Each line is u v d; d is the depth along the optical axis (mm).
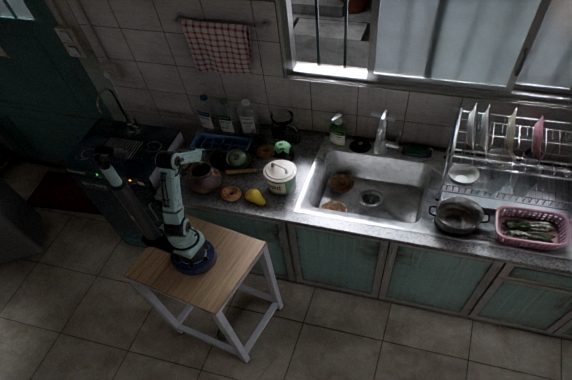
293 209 2101
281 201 2134
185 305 2741
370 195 2367
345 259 2289
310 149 2317
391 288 2437
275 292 2424
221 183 2228
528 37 1696
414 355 2460
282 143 2151
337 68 2106
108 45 2255
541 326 2352
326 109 2236
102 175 2259
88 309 2775
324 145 2323
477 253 1892
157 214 2475
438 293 2340
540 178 2087
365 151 2267
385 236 1976
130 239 2896
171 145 2328
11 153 3541
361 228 2010
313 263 2428
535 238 1857
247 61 2018
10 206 2815
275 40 1966
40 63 2531
